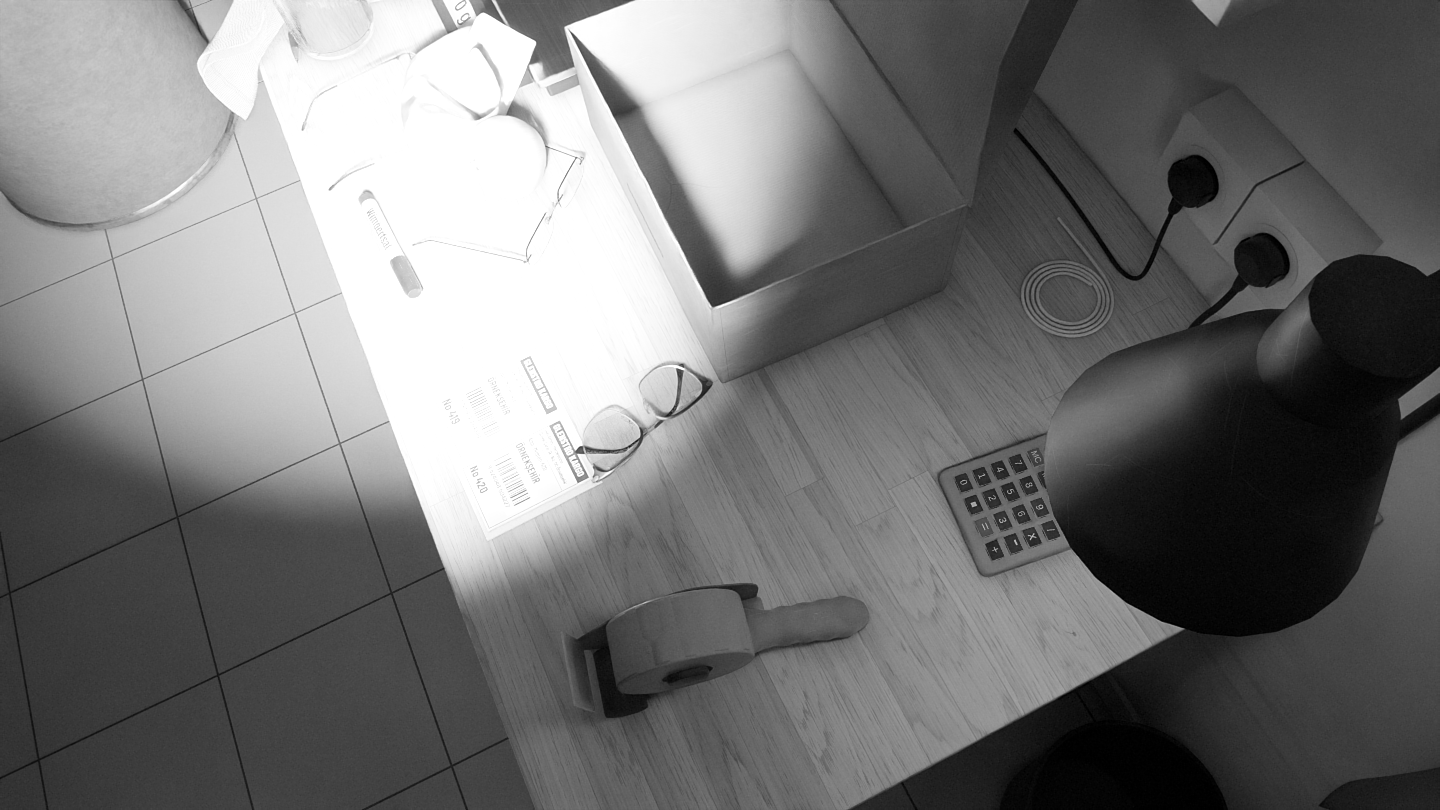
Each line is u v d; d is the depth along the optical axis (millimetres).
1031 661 814
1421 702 907
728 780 791
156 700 1733
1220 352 382
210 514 1874
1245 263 770
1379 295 328
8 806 1674
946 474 872
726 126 1060
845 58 957
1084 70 968
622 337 965
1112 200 993
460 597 868
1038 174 1012
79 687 1752
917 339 943
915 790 1593
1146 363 427
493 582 871
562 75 1053
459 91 1040
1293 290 764
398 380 961
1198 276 943
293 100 1120
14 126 1881
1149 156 933
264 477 1899
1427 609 848
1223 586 413
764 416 920
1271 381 356
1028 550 837
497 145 974
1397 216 705
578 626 850
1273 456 365
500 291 996
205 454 1927
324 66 1138
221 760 1683
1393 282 329
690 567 865
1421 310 325
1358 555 425
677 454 910
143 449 1940
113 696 1741
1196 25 805
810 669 823
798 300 852
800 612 792
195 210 2177
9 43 1746
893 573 851
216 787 1665
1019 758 1603
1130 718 1553
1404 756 965
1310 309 328
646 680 714
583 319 976
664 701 820
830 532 870
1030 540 838
